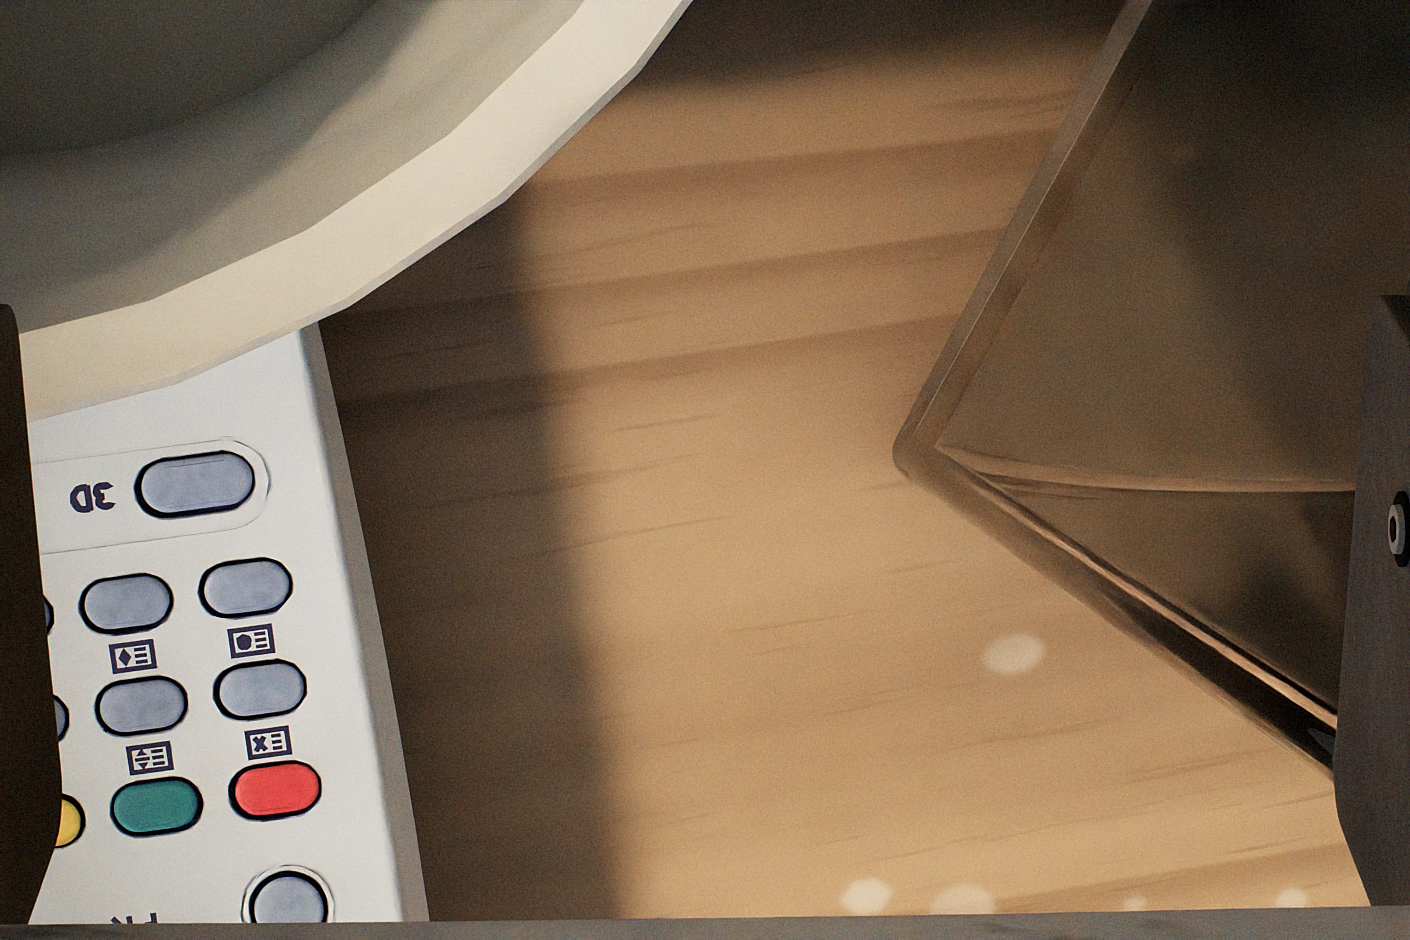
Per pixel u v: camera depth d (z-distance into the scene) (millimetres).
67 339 187
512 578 308
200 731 281
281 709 281
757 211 309
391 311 303
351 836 284
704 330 309
